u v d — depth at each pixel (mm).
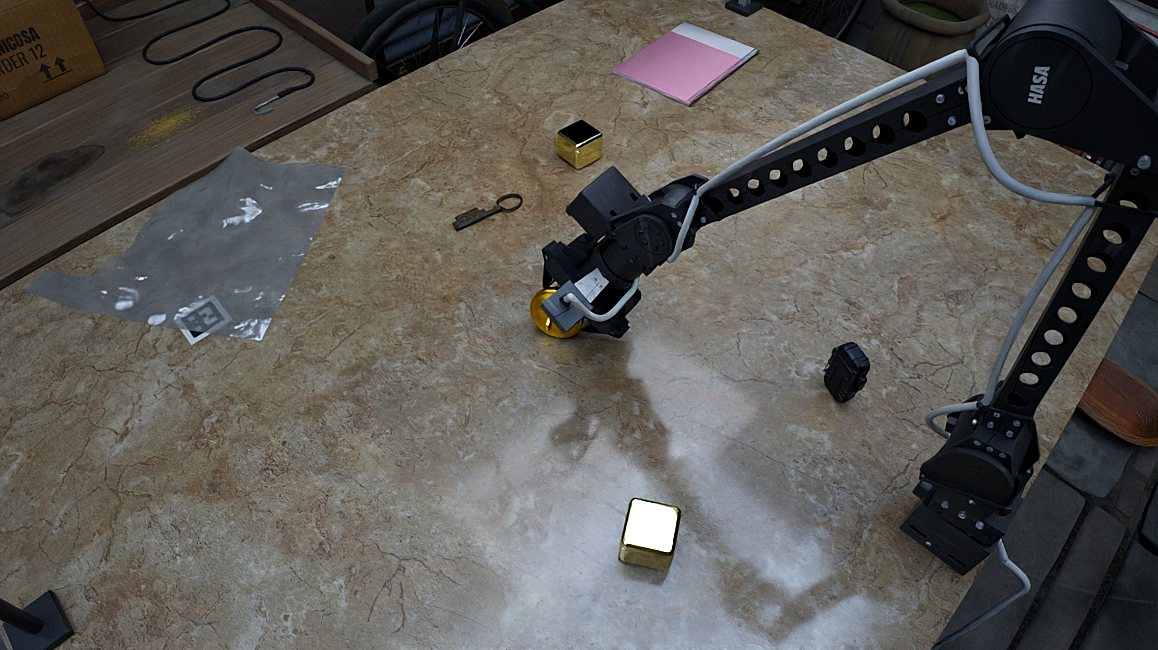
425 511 787
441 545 762
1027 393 578
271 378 897
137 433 842
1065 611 1575
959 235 1072
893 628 705
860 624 708
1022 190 438
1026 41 393
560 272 845
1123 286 1009
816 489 805
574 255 864
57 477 801
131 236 1061
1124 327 2125
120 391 881
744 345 935
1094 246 466
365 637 699
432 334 944
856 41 3186
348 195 1118
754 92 1306
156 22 1706
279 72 1543
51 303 974
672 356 924
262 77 1522
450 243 1051
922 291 998
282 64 1564
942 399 882
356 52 1507
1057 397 884
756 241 1058
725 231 1071
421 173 1152
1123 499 1755
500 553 757
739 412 871
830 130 568
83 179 1316
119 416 857
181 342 932
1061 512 1737
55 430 842
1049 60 391
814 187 1137
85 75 1522
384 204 1104
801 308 976
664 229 717
